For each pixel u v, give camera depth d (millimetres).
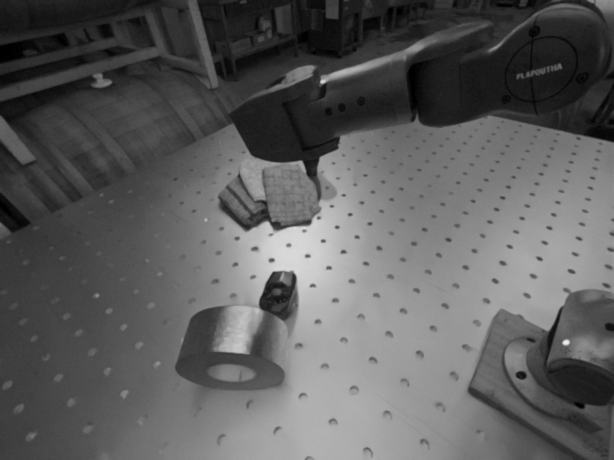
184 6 1097
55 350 472
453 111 253
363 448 365
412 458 357
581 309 328
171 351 463
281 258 587
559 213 643
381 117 284
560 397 361
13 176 907
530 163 781
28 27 858
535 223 625
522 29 192
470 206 672
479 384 396
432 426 379
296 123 321
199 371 364
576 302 344
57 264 601
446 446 363
